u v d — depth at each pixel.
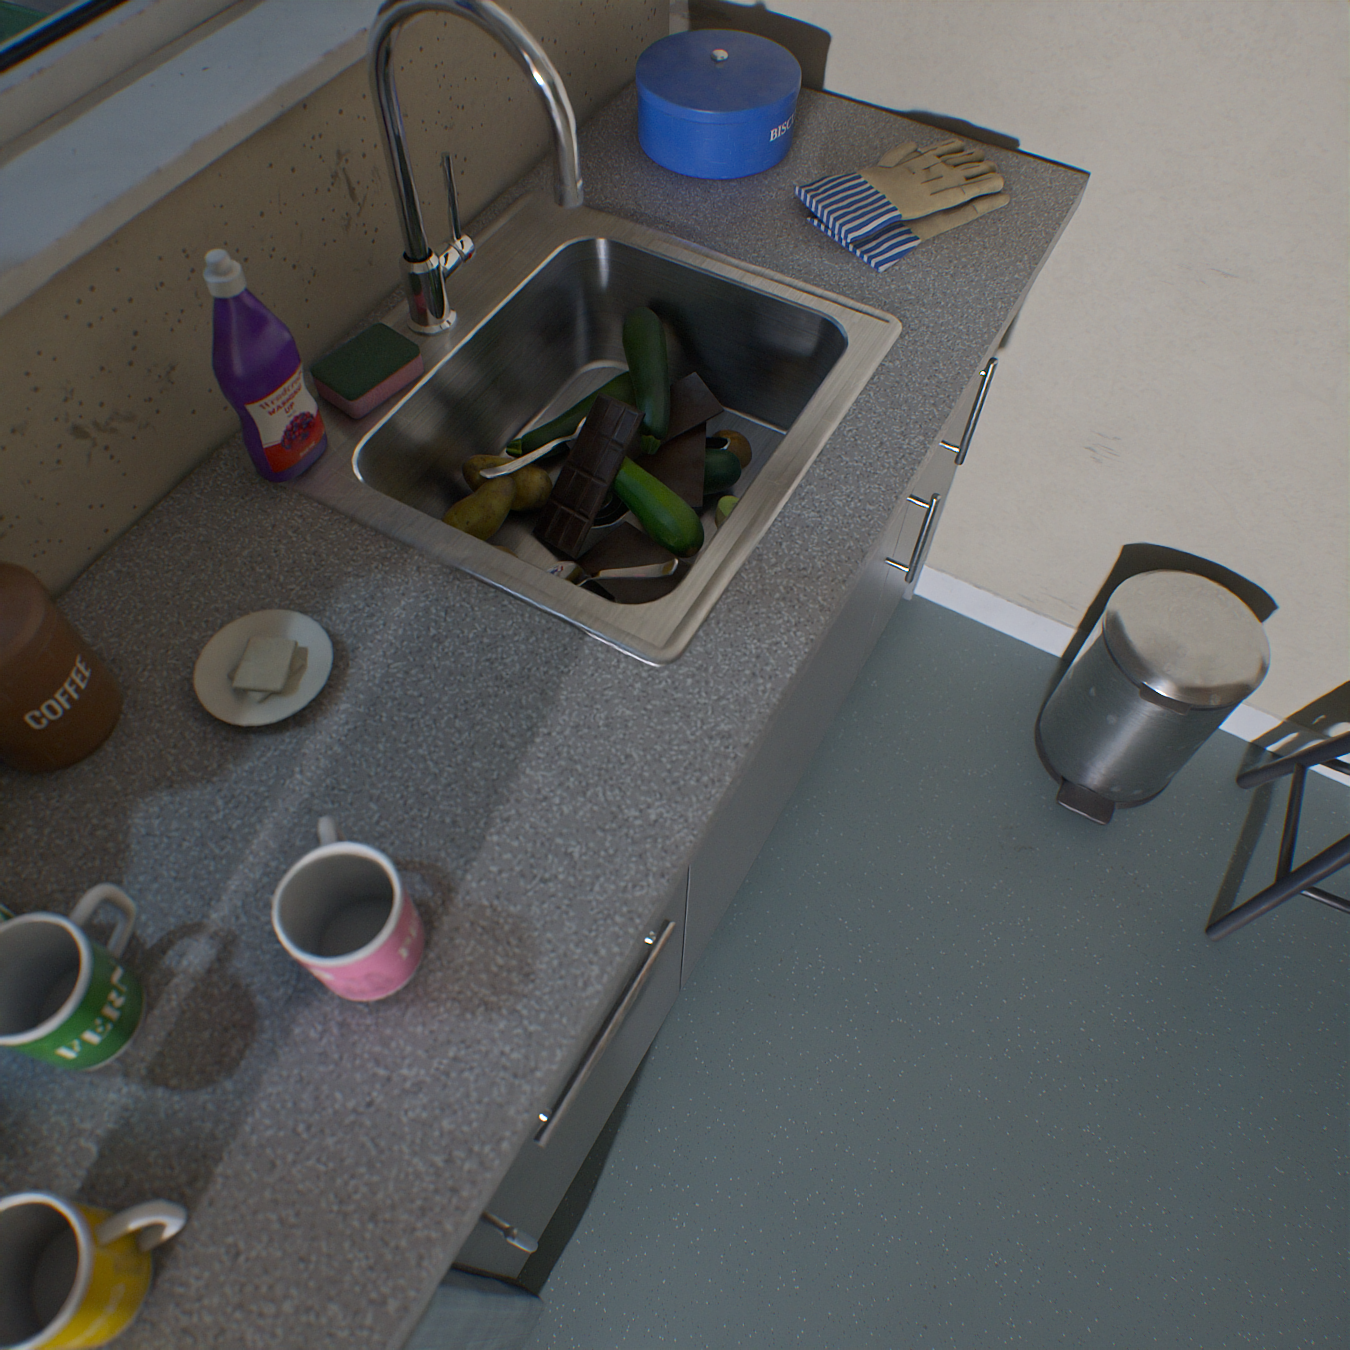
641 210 1.211
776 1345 1.357
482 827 0.789
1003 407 1.606
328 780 0.809
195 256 0.887
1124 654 1.523
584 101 1.309
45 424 0.828
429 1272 0.628
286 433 0.933
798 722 1.330
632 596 1.033
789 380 1.196
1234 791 1.805
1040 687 1.919
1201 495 1.538
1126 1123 1.509
